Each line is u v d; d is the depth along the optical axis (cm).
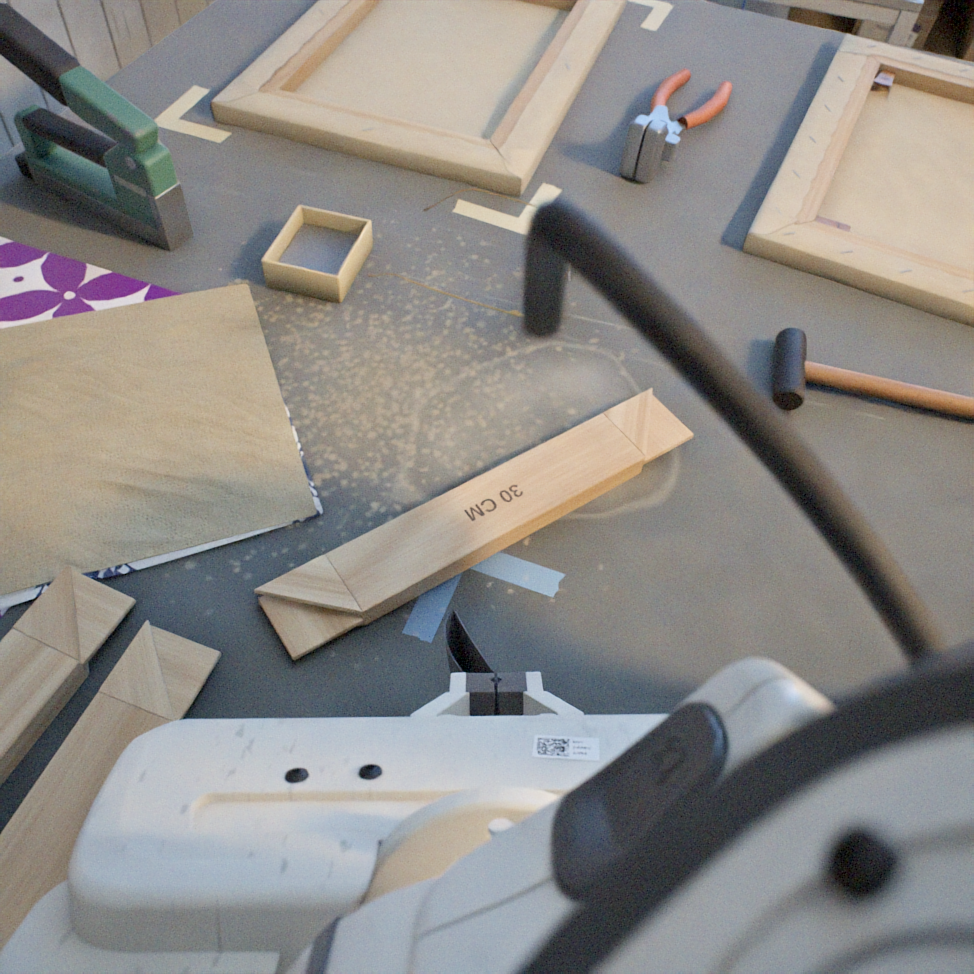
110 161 63.9
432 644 48.5
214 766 21.4
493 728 23.0
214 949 17.2
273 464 55.3
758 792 5.1
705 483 56.5
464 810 17.5
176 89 82.5
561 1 95.7
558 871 11.6
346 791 20.3
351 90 83.7
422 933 12.1
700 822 5.2
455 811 17.5
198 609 49.1
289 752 22.0
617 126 82.4
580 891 11.1
